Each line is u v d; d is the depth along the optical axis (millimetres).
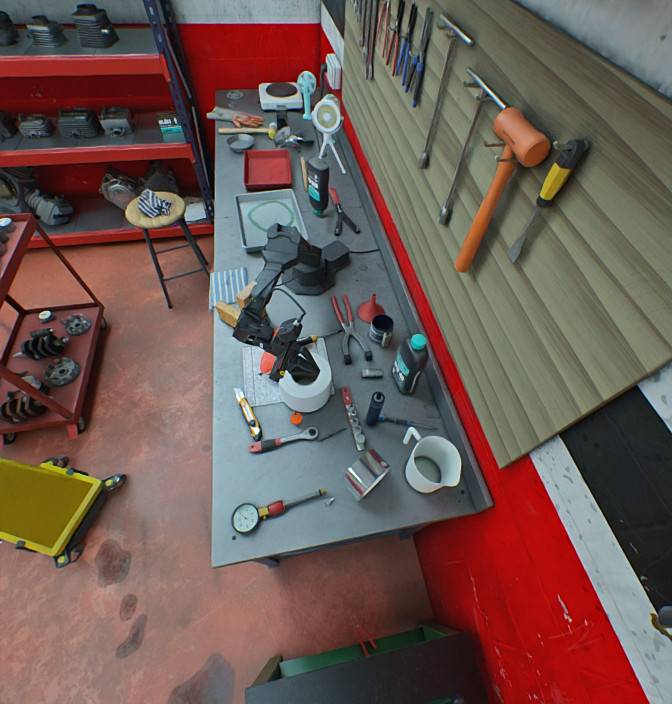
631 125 422
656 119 395
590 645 625
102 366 2106
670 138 384
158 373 2097
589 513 587
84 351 1994
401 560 1619
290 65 2342
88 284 2458
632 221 436
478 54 688
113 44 1876
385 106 1227
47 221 2453
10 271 1459
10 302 2010
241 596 1518
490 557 944
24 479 1289
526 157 543
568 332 559
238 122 2054
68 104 2294
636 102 413
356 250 1503
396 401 1117
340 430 1051
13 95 2206
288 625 1470
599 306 498
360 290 1376
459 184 820
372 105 1364
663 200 399
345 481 897
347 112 1761
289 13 2130
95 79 2216
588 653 632
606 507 551
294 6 2109
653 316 427
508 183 652
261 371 1105
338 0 1710
